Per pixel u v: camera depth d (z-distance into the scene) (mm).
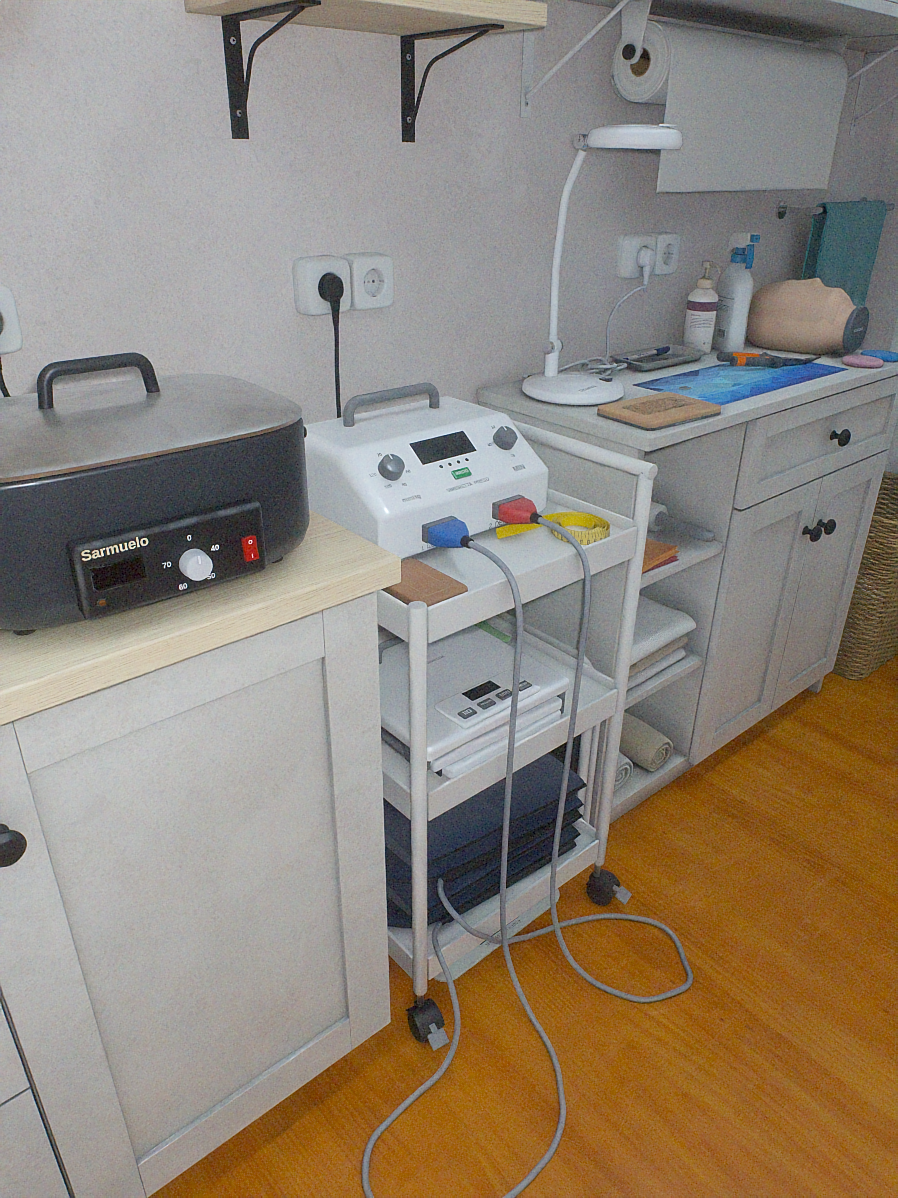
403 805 1159
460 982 1419
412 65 1235
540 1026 1336
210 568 749
